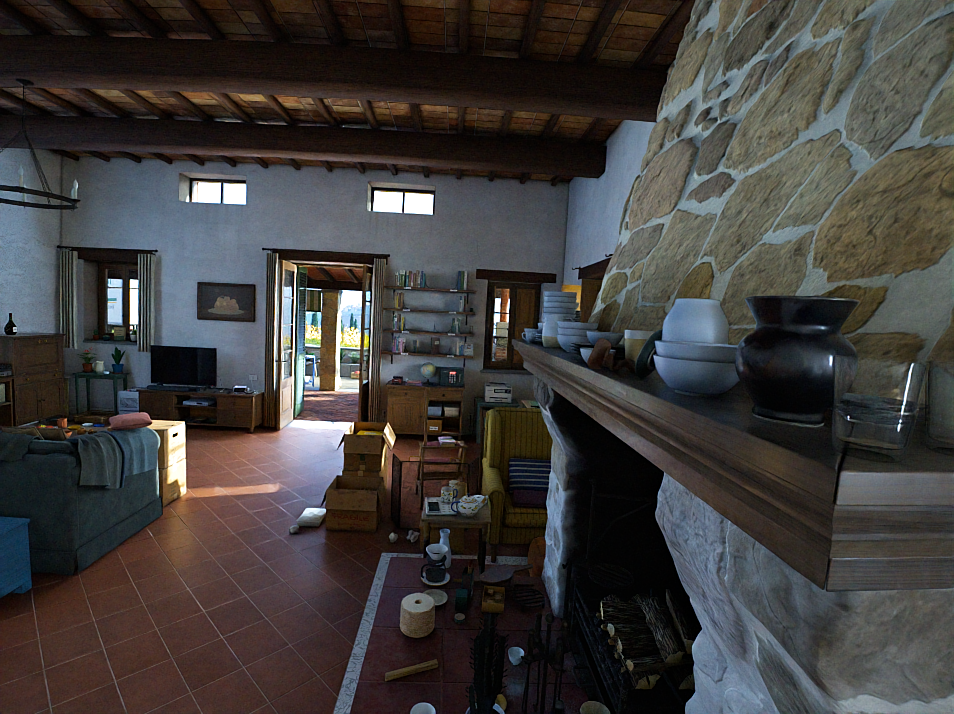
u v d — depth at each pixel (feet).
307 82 11.291
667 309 4.863
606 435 7.127
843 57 3.041
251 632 8.258
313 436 21.563
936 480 1.235
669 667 5.424
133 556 10.432
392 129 17.100
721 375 2.330
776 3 4.179
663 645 5.223
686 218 4.984
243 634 8.188
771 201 3.531
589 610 6.960
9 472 9.173
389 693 5.667
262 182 21.931
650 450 2.889
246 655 7.682
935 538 1.404
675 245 5.027
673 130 6.091
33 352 19.107
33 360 19.125
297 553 11.137
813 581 1.526
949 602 1.660
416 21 10.546
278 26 10.904
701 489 2.276
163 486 13.068
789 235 3.216
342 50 11.228
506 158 16.799
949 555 1.473
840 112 3.026
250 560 10.672
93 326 22.775
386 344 22.835
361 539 12.046
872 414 1.847
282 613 8.866
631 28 10.336
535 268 22.840
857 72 2.909
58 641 7.559
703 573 2.622
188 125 16.206
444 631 6.903
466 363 23.084
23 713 6.098
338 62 11.248
